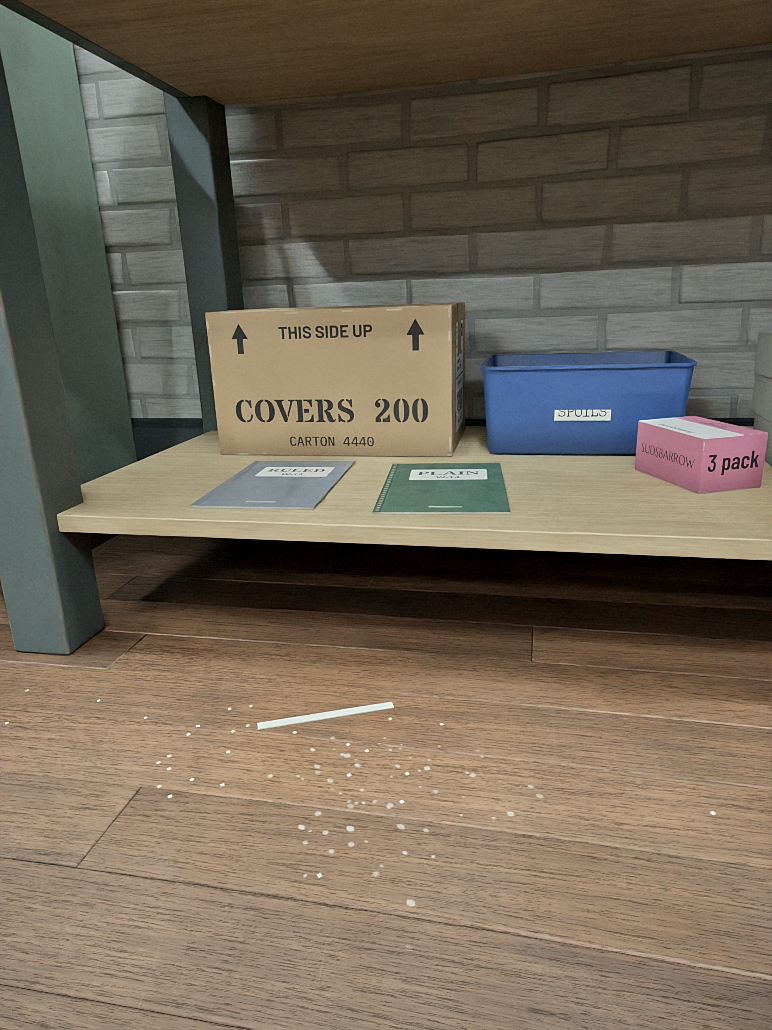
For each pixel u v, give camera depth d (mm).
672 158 1072
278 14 781
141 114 1221
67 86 1179
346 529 697
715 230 1089
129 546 1146
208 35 836
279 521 713
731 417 1163
